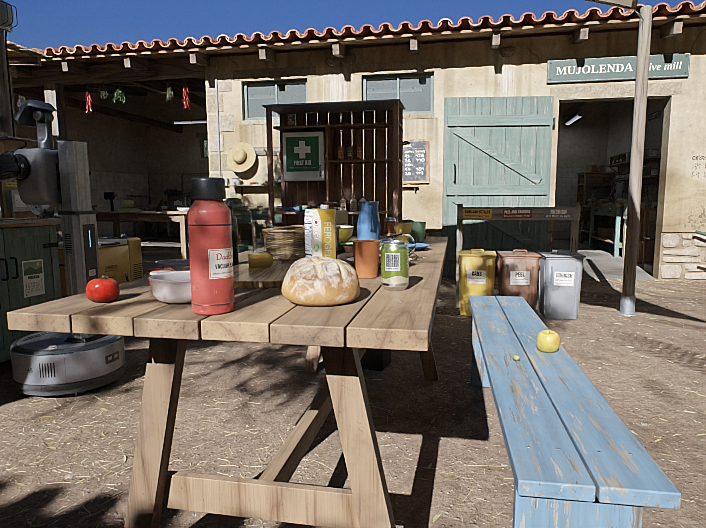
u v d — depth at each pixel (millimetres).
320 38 6045
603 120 11102
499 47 6043
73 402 2480
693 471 1826
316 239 1242
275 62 6581
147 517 1251
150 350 1191
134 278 4127
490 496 1679
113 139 11967
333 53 6045
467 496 1679
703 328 3794
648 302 4743
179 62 6835
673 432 2128
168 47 6323
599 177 11132
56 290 3169
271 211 4419
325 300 1017
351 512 1193
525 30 5687
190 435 2129
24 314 995
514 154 6004
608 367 2942
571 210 4249
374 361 2917
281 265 1540
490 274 4142
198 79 10116
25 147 3429
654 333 3662
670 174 5863
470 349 3310
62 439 2099
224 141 6847
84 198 2575
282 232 1976
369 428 1110
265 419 2281
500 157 5992
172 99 12943
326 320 918
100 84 10015
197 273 954
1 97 3288
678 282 5824
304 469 1856
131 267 4088
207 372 2902
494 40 5684
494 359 1662
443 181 6073
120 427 2207
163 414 1206
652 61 5728
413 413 2330
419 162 6367
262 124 6713
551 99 5910
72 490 1730
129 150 12558
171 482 1278
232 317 946
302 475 1816
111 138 11897
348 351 1098
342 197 4544
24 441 2080
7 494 1709
